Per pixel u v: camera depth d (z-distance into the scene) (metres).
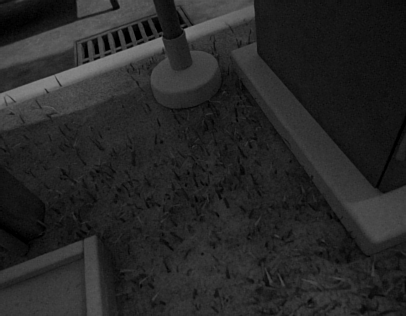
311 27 0.520
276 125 0.693
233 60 0.851
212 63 0.846
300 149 0.604
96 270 0.506
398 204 0.486
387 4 0.349
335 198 0.527
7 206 0.571
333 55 0.487
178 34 0.762
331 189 0.533
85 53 1.617
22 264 0.541
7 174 0.607
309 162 0.583
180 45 0.775
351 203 0.503
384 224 0.470
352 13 0.410
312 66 0.564
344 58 0.462
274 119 0.691
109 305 0.497
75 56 1.475
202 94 0.818
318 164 0.564
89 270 0.508
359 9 0.395
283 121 0.651
